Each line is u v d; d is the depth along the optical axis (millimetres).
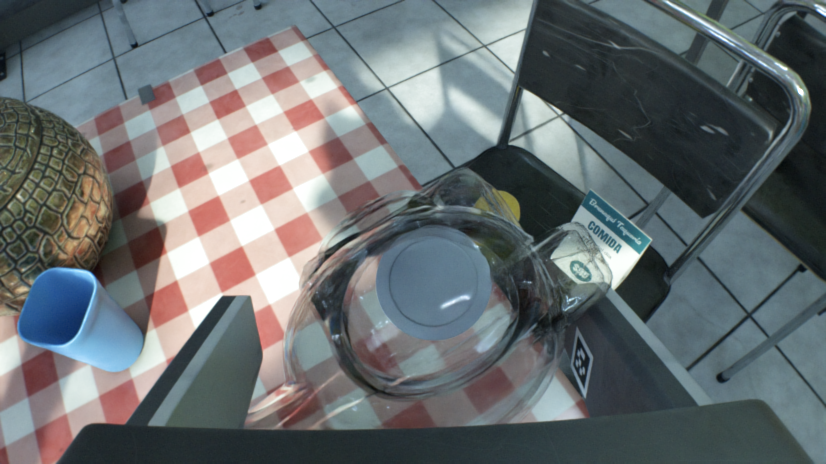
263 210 501
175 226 496
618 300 110
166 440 57
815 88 613
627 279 759
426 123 1546
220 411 98
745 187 569
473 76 1646
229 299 119
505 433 57
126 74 1758
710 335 1156
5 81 1811
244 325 117
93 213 406
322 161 529
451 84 1630
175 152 547
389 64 1694
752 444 52
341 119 559
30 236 351
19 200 343
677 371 82
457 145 1495
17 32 1918
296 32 645
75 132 417
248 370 118
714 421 56
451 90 1616
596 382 104
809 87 621
